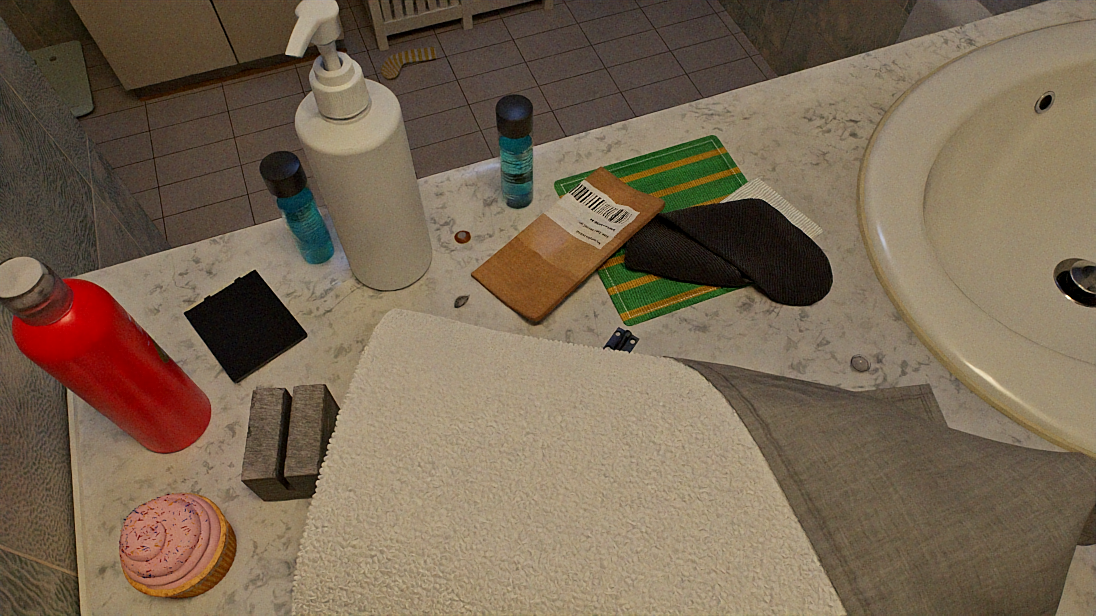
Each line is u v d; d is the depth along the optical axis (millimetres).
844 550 364
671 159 649
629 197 619
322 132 445
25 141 607
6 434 443
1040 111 738
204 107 1921
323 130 445
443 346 423
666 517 374
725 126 674
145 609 456
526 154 565
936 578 362
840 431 395
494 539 370
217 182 1791
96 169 755
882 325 567
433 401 397
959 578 363
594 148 658
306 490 477
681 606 360
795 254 593
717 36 2087
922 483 379
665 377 421
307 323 562
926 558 363
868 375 545
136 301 571
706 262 575
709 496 378
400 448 382
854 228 615
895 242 595
